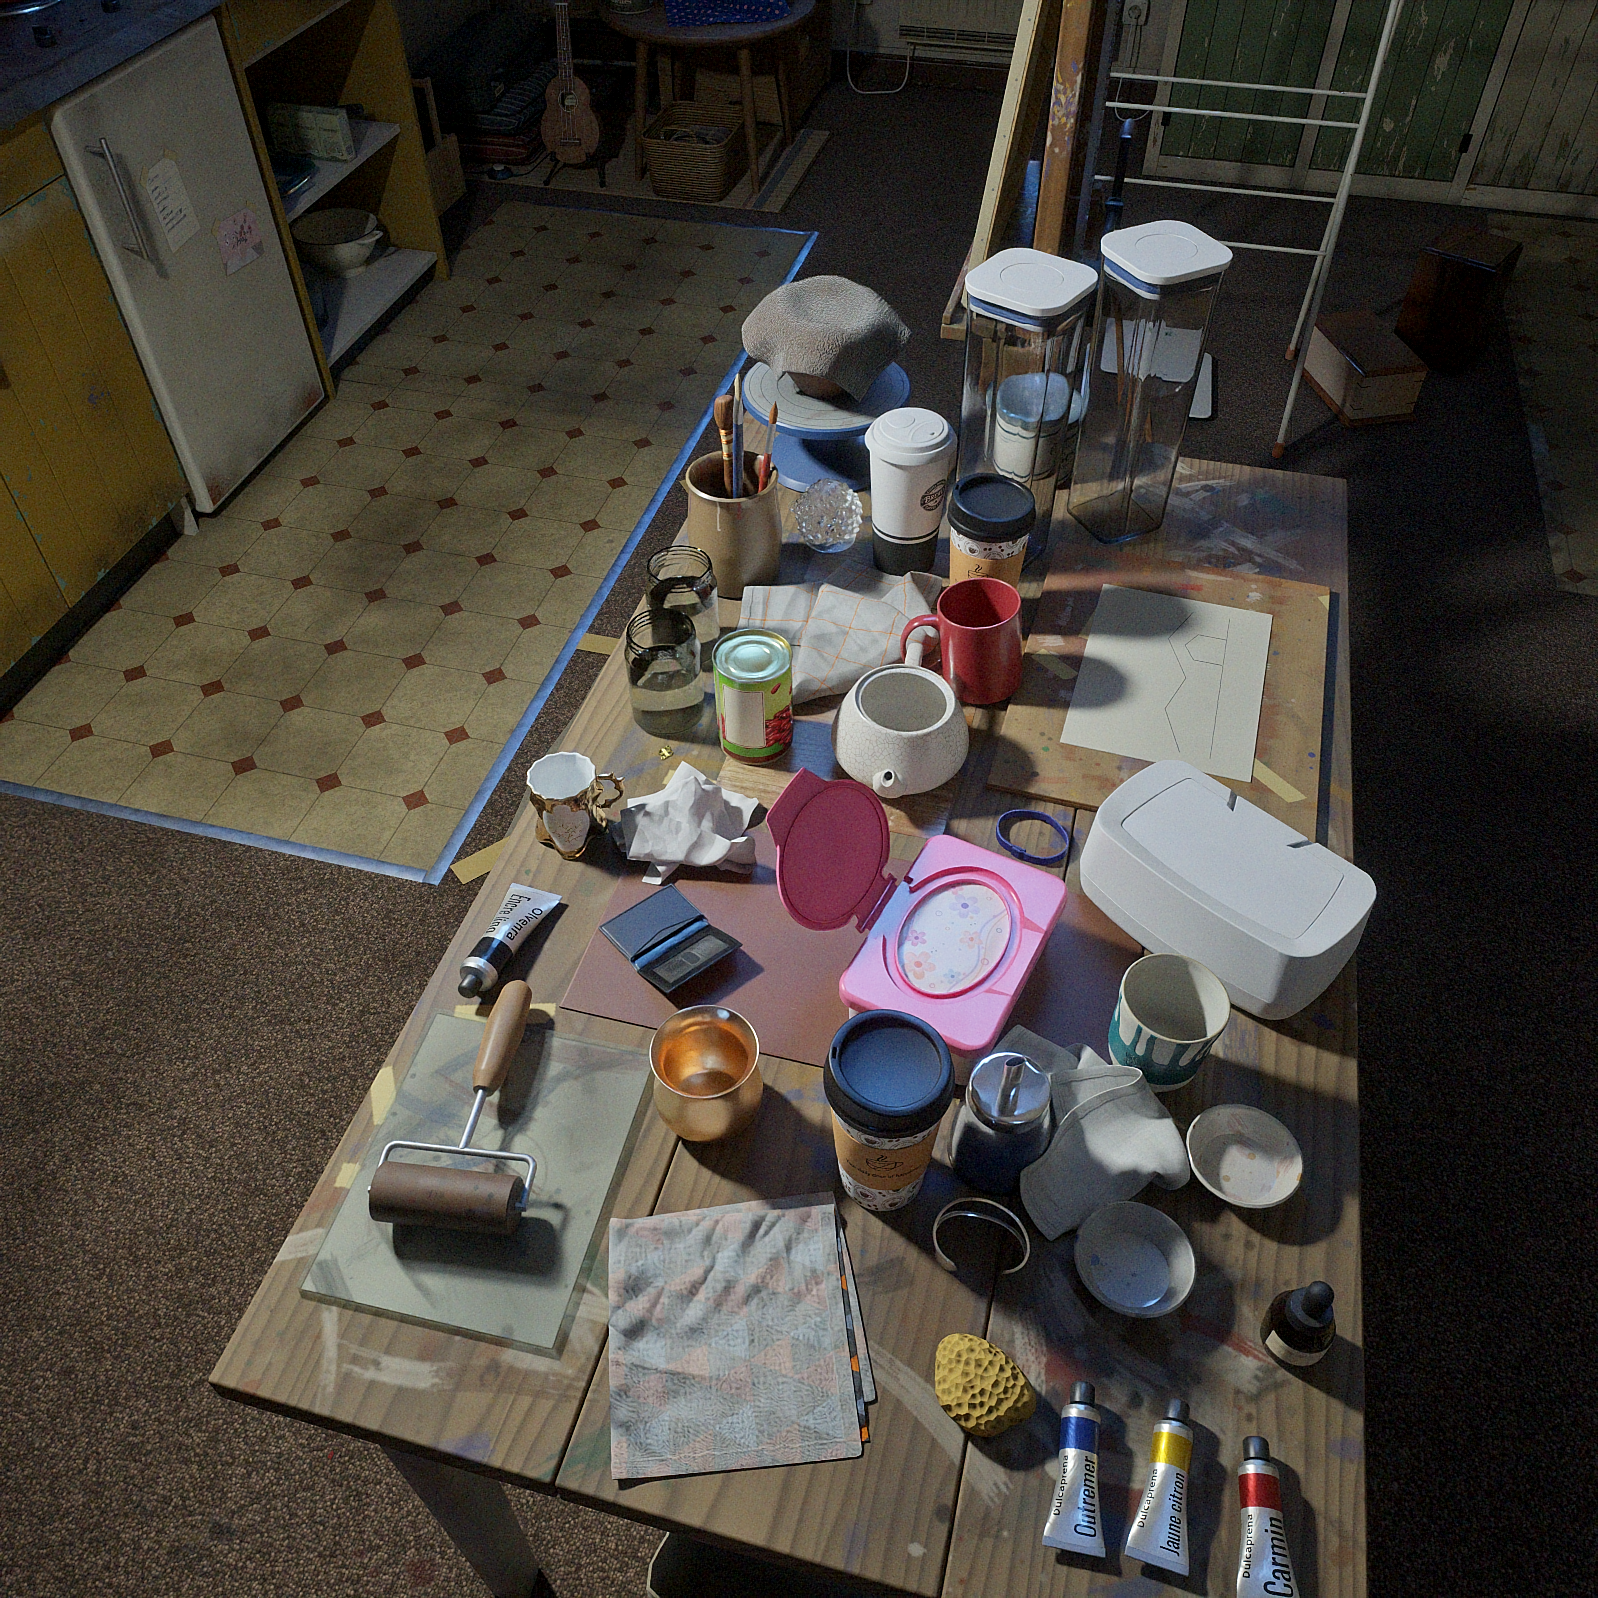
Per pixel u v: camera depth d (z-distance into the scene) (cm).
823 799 107.7
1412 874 216.7
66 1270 173.0
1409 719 241.5
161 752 238.2
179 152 254.3
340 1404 88.8
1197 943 107.1
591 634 259.5
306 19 284.1
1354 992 110.7
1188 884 106.9
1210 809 112.5
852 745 122.9
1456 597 265.4
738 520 139.2
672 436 307.8
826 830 107.2
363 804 229.1
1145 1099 99.5
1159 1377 89.6
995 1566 81.9
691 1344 90.9
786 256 370.2
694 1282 93.8
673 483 294.9
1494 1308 168.1
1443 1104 187.9
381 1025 198.4
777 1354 90.4
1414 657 253.1
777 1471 85.7
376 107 332.2
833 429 151.3
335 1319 92.7
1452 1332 166.1
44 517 239.5
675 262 368.2
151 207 249.9
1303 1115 102.9
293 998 201.8
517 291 357.3
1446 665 251.5
